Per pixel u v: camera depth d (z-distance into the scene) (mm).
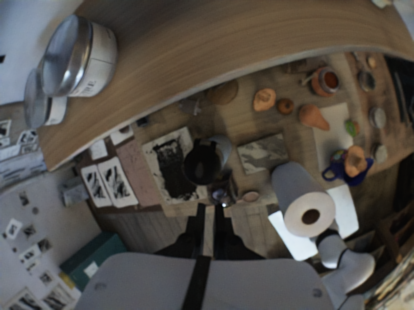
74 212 2093
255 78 435
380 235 789
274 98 415
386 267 372
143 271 50
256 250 1583
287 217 289
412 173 489
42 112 146
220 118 505
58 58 97
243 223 1540
